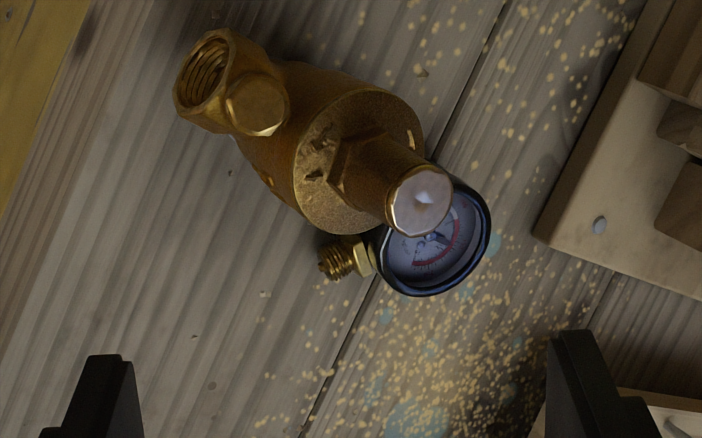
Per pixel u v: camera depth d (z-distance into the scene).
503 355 0.426
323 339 0.371
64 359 0.320
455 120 0.366
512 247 0.404
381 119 0.268
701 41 0.369
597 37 0.387
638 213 0.418
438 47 0.350
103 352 0.326
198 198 0.323
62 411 0.326
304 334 0.366
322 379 0.378
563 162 0.402
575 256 0.426
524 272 0.413
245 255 0.340
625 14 0.390
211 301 0.340
